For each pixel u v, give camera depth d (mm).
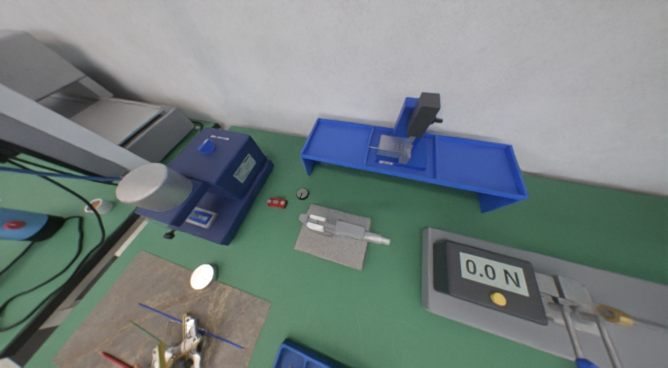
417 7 246
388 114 422
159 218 284
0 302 366
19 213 399
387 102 393
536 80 281
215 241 359
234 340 304
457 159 363
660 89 250
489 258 263
